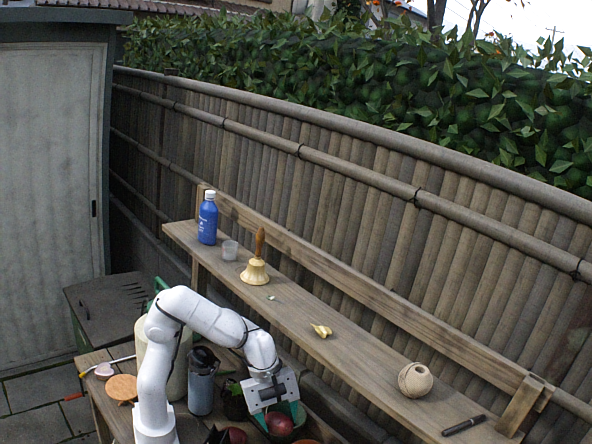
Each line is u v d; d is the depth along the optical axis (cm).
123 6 896.9
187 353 122.8
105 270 240.1
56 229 210.7
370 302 95.4
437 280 105.2
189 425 118.0
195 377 113.7
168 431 105.8
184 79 185.0
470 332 99.4
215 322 91.1
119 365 136.2
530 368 87.6
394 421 122.3
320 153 128.6
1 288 197.3
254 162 155.7
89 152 207.7
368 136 113.0
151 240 231.9
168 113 202.3
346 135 120.7
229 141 165.8
